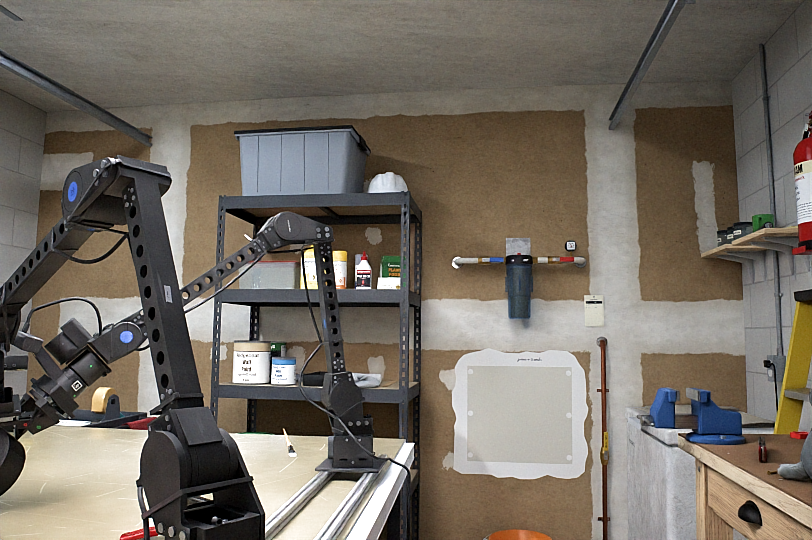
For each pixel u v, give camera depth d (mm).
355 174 2978
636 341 2969
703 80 3045
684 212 3001
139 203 743
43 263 902
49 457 1507
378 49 2777
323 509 1116
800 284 2350
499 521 2969
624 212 3042
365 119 3282
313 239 1366
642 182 3045
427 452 3052
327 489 1263
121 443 1729
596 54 2792
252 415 3185
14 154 3318
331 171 2841
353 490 1177
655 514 2330
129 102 3427
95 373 1164
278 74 3055
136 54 2826
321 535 909
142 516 621
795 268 2389
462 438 3035
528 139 3148
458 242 3142
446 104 3228
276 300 2757
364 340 3156
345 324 3179
